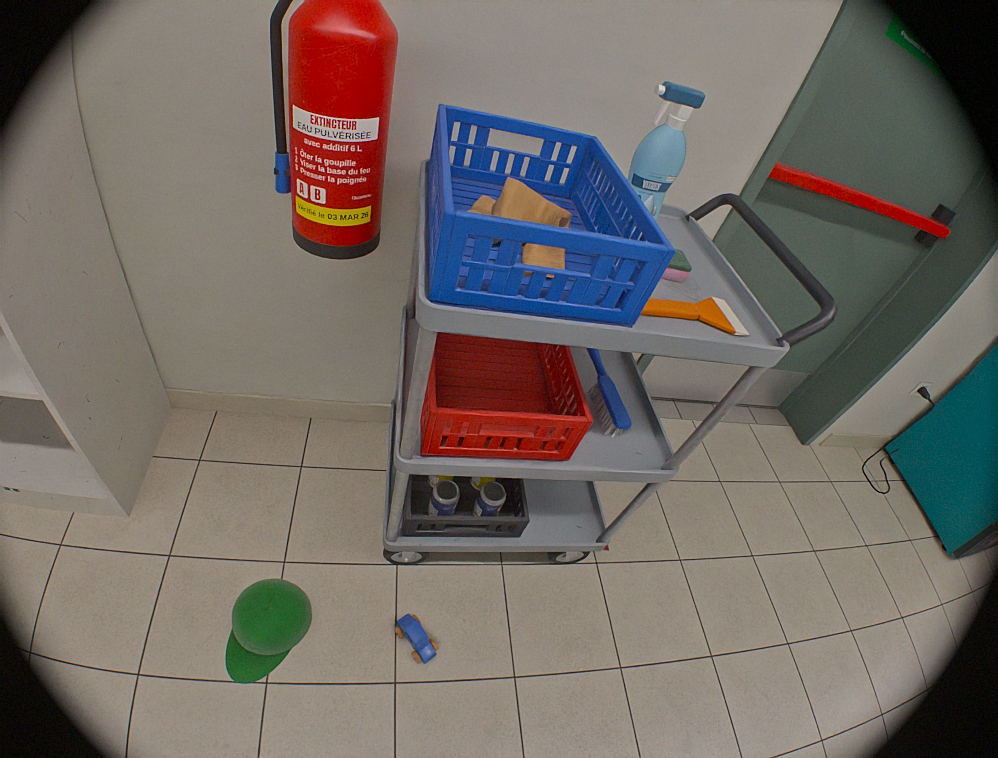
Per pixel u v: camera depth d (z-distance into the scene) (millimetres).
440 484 1118
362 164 778
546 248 717
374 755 962
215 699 959
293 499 1341
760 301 1628
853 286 1610
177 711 919
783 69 881
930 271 1483
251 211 1017
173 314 1198
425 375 690
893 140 1196
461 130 829
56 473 1110
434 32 801
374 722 1010
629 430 1052
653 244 589
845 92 1096
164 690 940
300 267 1138
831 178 1285
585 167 887
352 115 709
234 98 841
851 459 2019
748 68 879
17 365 842
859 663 1334
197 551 1174
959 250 1370
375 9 641
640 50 848
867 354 1727
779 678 1264
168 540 1173
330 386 1459
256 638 994
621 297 708
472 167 881
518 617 1254
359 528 1328
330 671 1063
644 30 822
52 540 1080
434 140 826
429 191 793
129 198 954
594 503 1321
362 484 1425
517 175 901
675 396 1988
